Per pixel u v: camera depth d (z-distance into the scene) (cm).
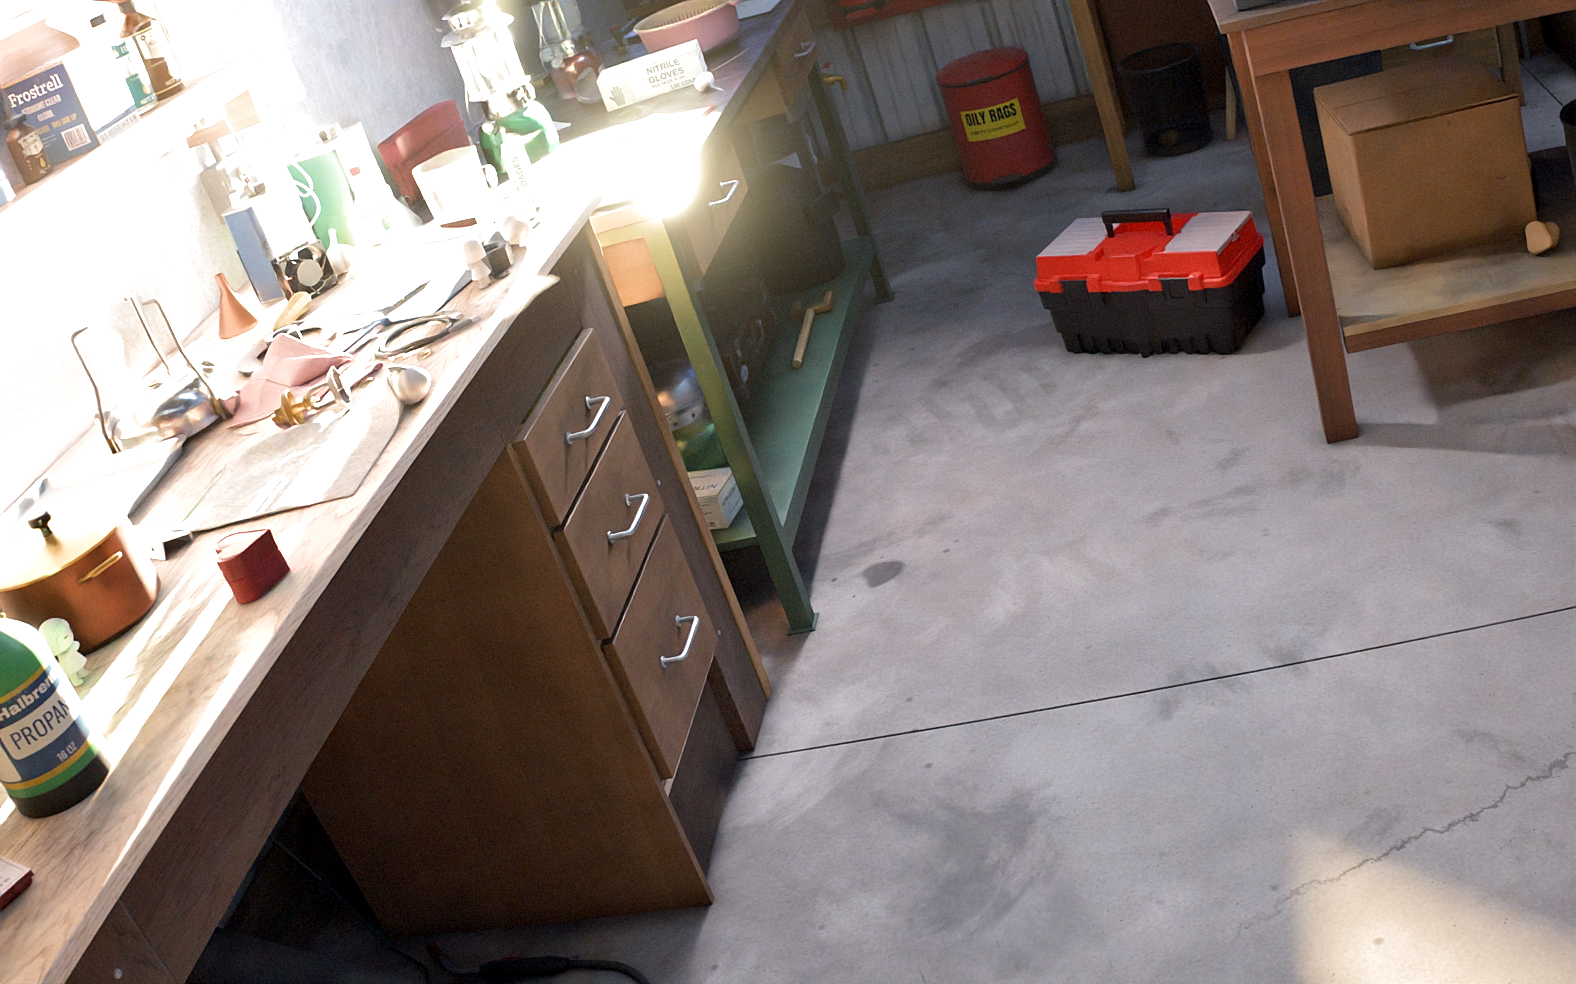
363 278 250.9
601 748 237.0
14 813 131.5
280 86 300.0
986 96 490.7
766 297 394.5
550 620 226.8
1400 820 217.5
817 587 325.8
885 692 286.4
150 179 255.1
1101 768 249.6
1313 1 268.5
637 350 266.8
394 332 217.0
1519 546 262.7
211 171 268.5
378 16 345.0
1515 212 308.8
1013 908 228.4
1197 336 360.9
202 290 264.5
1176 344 365.7
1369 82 327.4
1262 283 365.6
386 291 238.8
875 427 382.1
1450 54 430.8
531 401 224.5
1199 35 500.8
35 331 221.4
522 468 217.8
